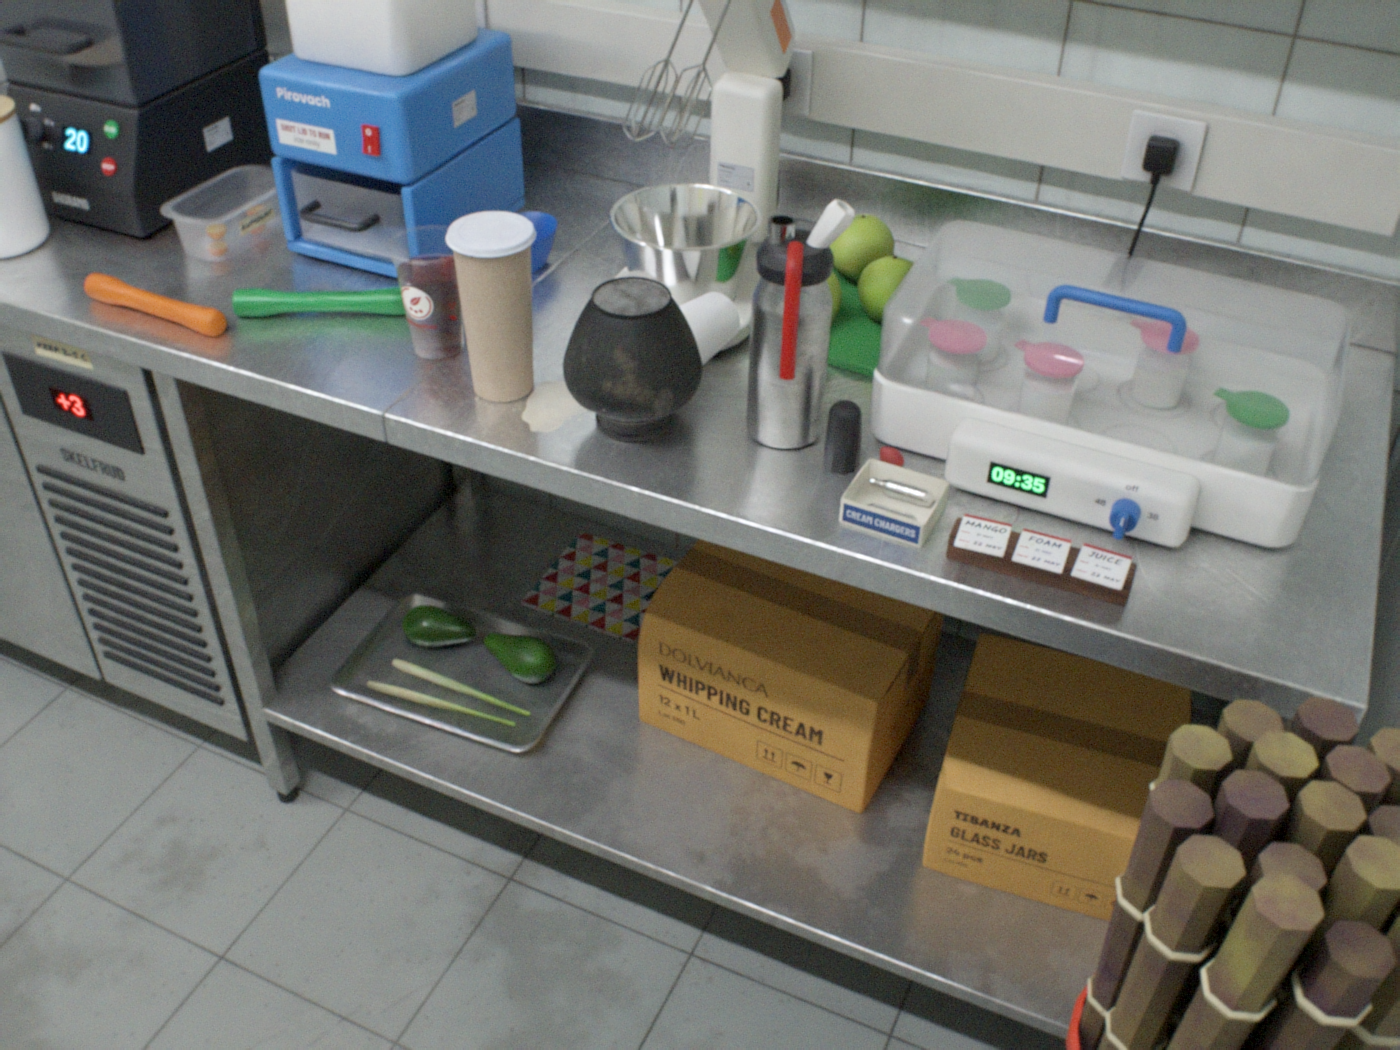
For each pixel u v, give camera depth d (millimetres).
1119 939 778
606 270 1683
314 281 1652
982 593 1212
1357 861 655
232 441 1790
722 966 1871
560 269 1684
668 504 1317
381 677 1994
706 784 1844
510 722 1910
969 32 1584
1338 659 1147
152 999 1808
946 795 1641
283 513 1939
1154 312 1234
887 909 1686
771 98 1560
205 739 2187
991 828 1641
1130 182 1564
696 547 1904
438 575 2181
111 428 1690
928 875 1728
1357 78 1427
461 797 1837
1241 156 1491
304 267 1680
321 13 1511
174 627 1911
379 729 1913
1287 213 1504
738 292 1582
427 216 1600
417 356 1515
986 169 1674
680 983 1848
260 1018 1791
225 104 1789
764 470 1353
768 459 1368
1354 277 1529
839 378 1492
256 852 2009
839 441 1325
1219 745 735
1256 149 1479
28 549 1962
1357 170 1444
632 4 1752
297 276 1661
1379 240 1514
